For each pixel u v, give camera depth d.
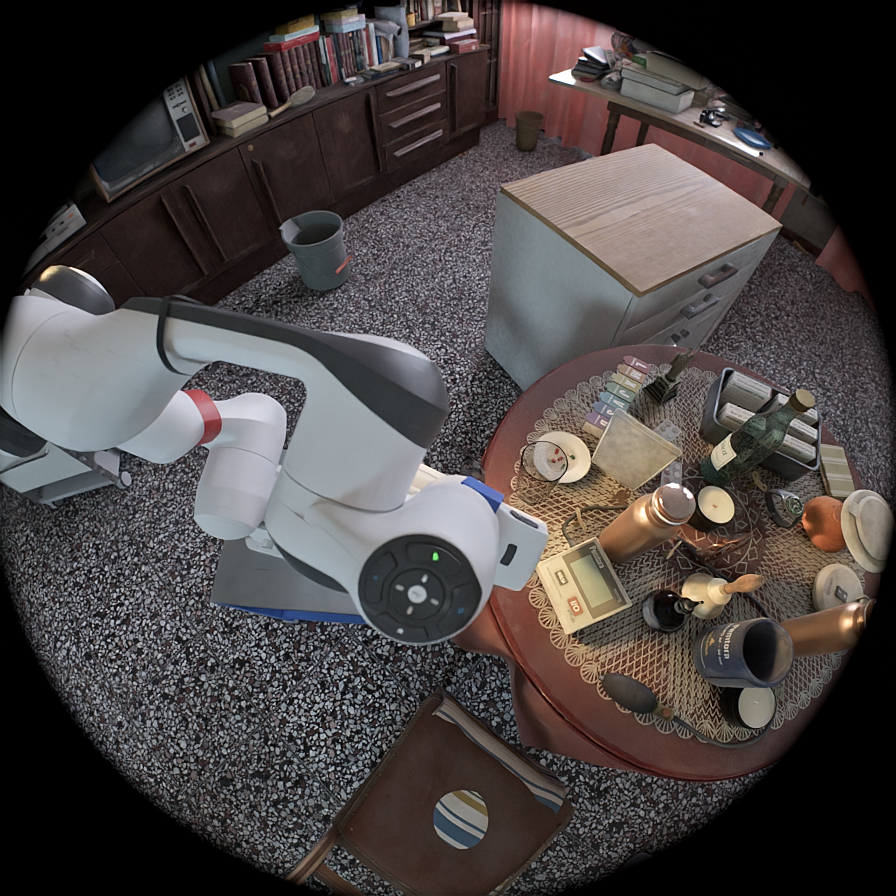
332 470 0.254
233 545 0.921
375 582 0.219
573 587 0.648
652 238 1.078
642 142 2.307
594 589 0.637
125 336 0.250
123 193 1.497
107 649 1.306
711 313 1.420
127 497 1.597
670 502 0.507
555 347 1.417
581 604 0.635
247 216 1.938
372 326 2.005
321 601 0.858
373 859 0.710
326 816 1.077
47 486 1.503
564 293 1.231
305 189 2.092
